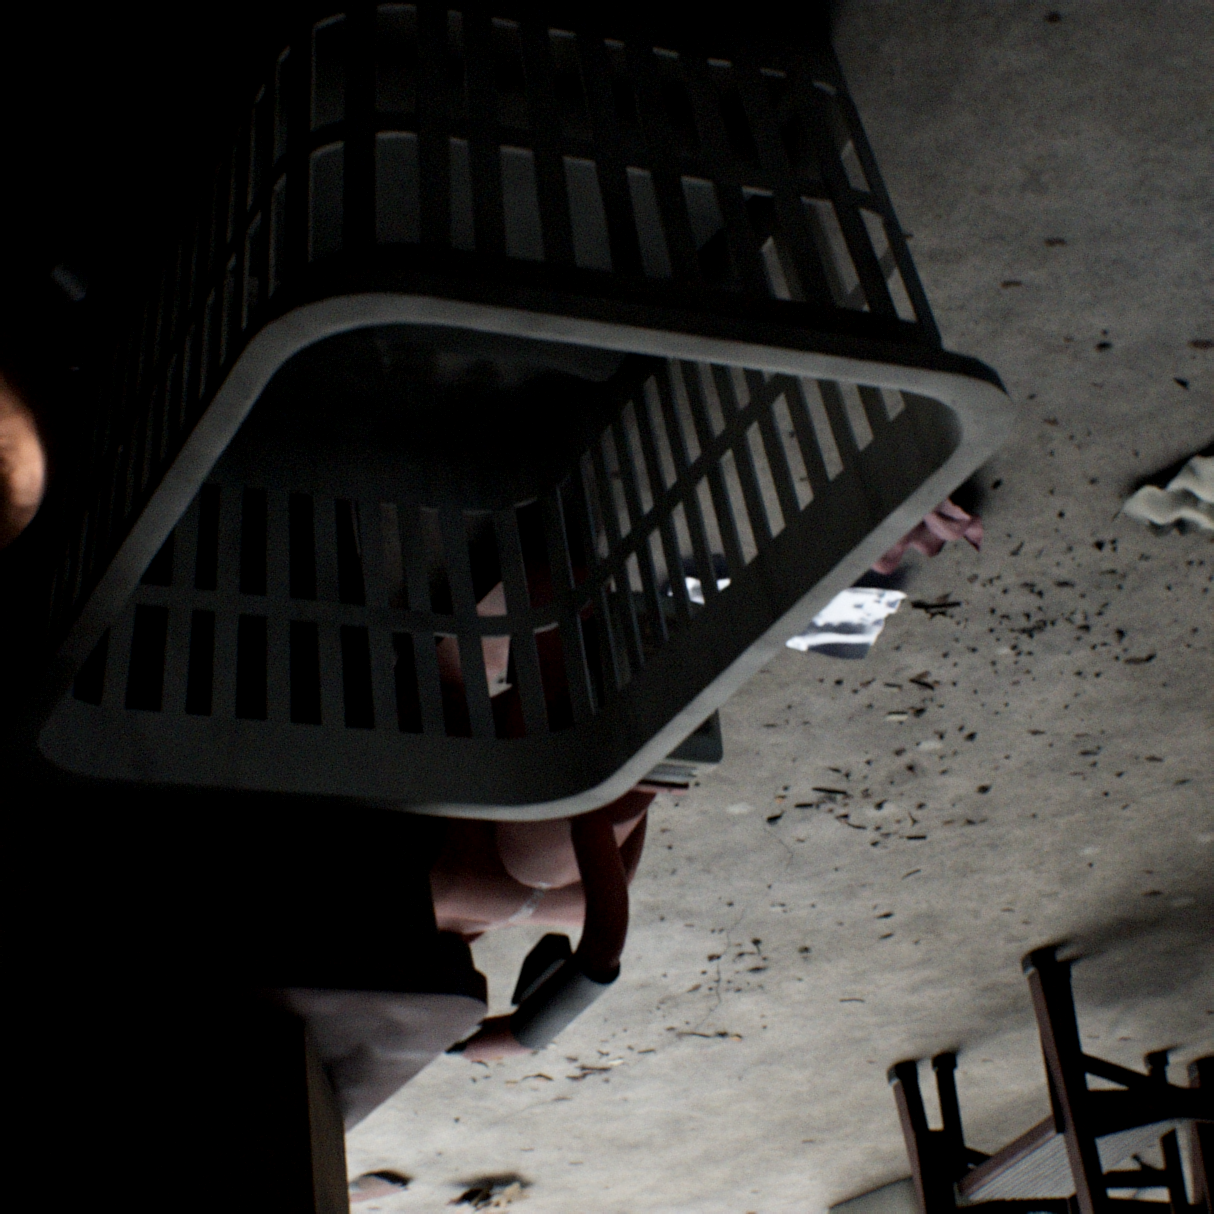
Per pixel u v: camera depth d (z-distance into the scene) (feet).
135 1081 6.345
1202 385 6.947
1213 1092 10.650
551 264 4.863
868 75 5.715
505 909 7.244
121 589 5.409
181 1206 6.227
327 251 5.842
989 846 9.540
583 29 5.191
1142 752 8.954
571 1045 10.966
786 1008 10.826
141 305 5.800
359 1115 7.068
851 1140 12.526
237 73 5.426
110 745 6.203
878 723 8.553
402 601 7.549
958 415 5.210
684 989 10.515
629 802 7.018
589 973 6.870
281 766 6.348
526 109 5.506
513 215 5.776
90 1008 6.200
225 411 4.882
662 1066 11.311
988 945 10.420
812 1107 12.018
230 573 6.440
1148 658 8.315
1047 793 9.176
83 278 5.266
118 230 5.935
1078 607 7.982
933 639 8.073
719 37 5.322
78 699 6.180
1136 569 7.806
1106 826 9.486
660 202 5.040
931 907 10.004
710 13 5.347
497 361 6.500
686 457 6.138
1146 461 7.264
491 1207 12.518
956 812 9.242
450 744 6.529
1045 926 10.300
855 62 5.673
